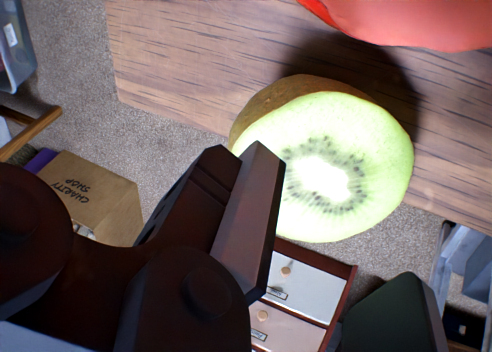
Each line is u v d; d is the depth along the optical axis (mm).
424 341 70
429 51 117
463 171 136
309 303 1243
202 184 62
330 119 109
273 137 111
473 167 133
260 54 146
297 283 1293
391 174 124
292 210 129
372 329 84
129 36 168
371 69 130
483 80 113
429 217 1088
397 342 76
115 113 1429
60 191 1580
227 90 163
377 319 85
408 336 74
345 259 1356
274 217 61
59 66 1411
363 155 118
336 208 131
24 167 1728
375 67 129
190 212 56
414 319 76
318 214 132
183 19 151
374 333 83
